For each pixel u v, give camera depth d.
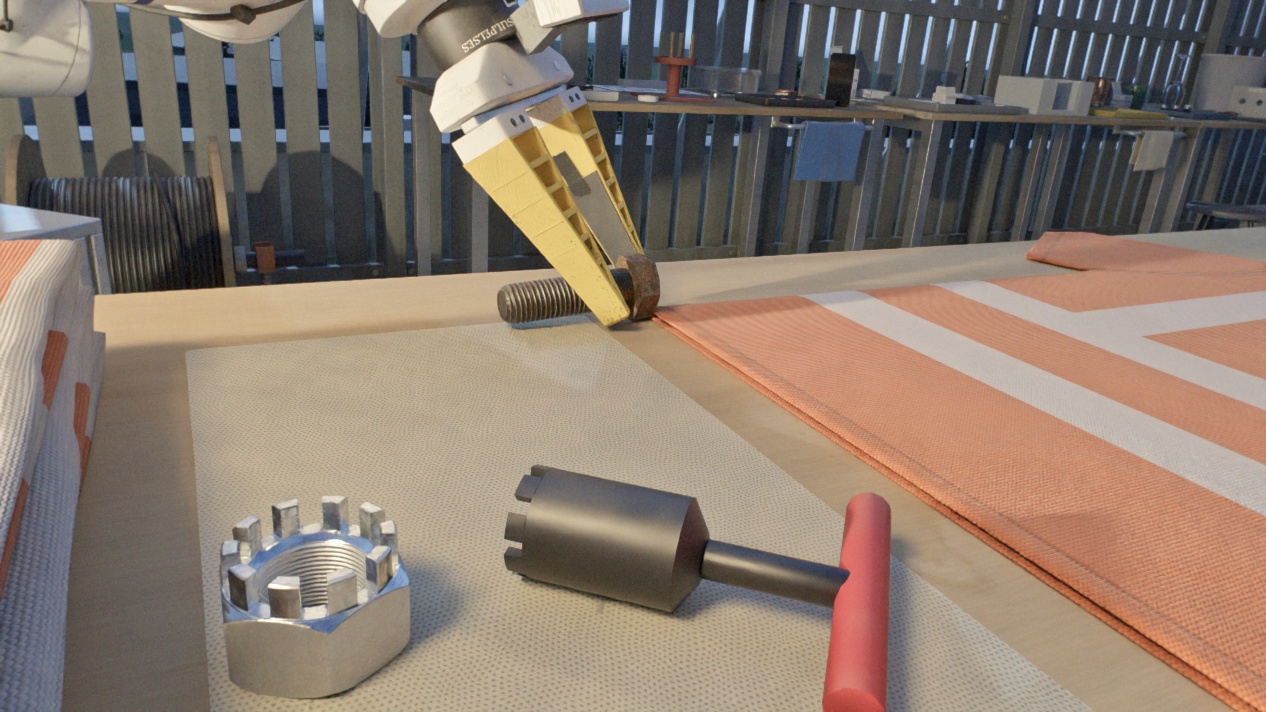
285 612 0.214
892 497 0.347
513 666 0.239
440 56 0.476
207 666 0.233
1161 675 0.256
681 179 3.131
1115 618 0.278
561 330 0.505
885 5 3.234
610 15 0.494
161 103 2.337
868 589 0.241
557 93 0.546
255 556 0.239
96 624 0.245
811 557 0.301
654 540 0.250
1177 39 4.019
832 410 0.412
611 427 0.387
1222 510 0.346
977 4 3.676
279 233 2.582
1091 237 0.866
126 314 0.482
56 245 0.369
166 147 2.377
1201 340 0.563
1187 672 0.255
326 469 0.334
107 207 1.808
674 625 0.261
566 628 0.256
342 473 0.332
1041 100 2.797
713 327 0.517
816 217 3.465
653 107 2.119
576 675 0.238
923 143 2.615
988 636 0.266
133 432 0.354
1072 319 0.588
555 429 0.381
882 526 0.275
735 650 0.252
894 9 3.258
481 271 2.096
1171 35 3.992
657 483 0.342
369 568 0.226
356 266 2.687
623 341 0.498
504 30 0.468
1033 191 3.669
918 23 3.367
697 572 0.255
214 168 1.839
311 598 0.255
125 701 0.219
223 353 0.436
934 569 0.300
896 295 0.613
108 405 0.375
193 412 0.372
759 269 0.675
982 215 3.752
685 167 3.122
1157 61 4.066
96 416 0.364
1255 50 4.351
